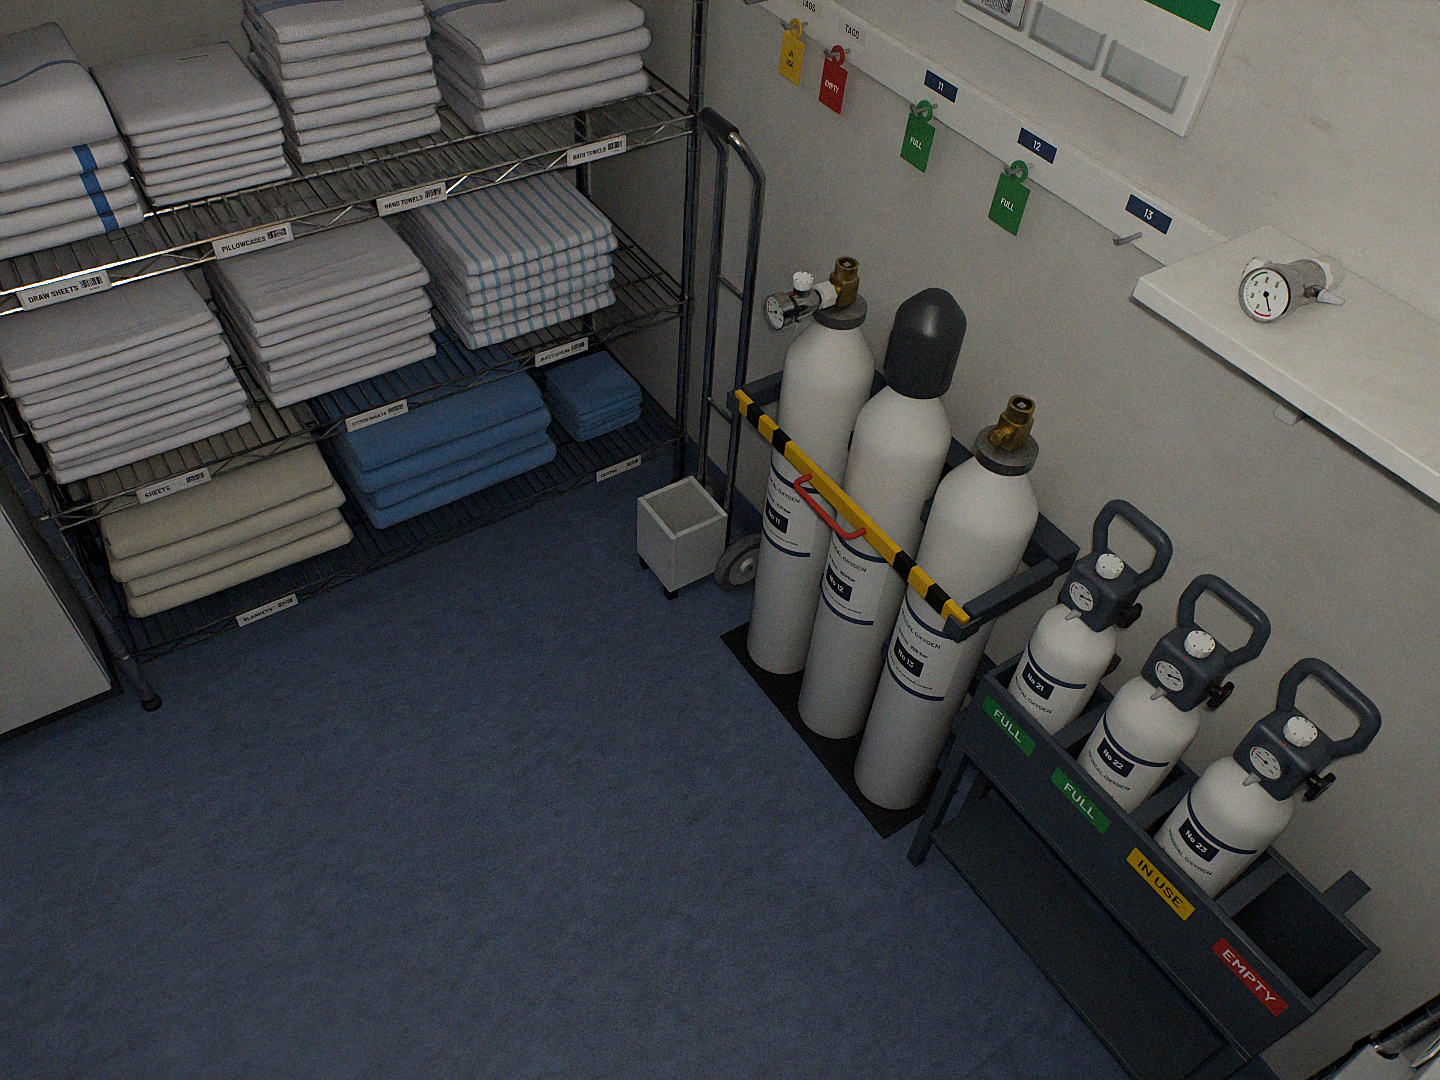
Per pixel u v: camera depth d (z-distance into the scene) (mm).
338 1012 1673
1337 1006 1441
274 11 1546
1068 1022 1726
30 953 1706
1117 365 1341
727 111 1843
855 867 1884
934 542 1479
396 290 1801
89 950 1714
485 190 2007
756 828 1923
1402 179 981
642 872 1855
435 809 1913
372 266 1792
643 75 1842
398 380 2155
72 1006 1656
